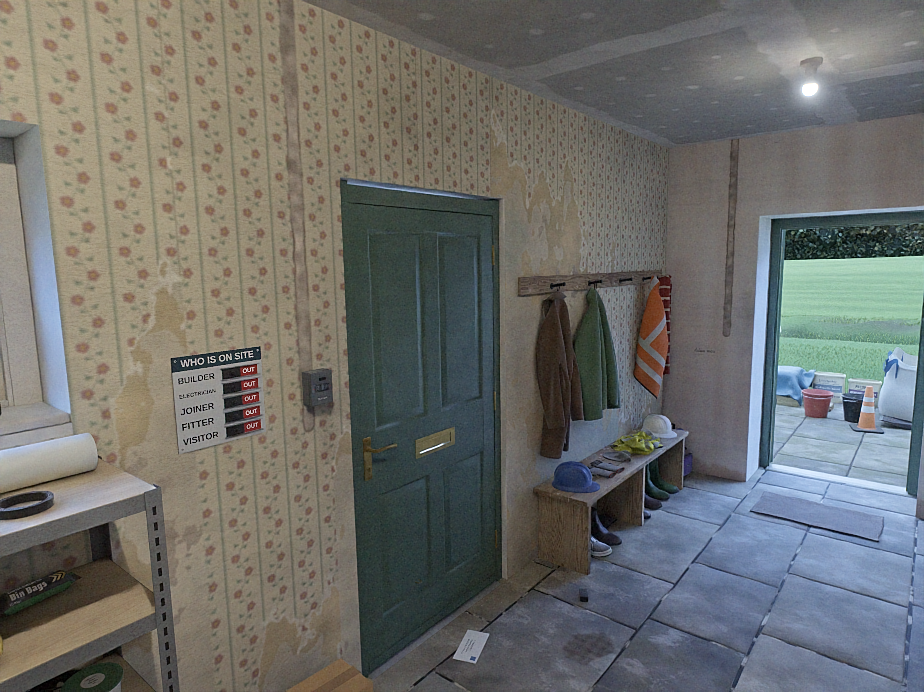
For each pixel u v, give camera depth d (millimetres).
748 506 4218
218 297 1849
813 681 2462
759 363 4744
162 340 1723
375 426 2469
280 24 1949
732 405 4673
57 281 1507
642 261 4481
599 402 3658
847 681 2459
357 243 2318
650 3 2074
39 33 1440
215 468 1882
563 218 3499
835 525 3879
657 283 4395
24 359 1646
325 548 2259
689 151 4658
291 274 2052
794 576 3278
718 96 3269
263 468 2020
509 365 3161
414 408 2653
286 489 2100
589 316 3675
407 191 2508
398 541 2633
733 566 3396
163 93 1676
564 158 3457
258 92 1905
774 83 3045
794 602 3030
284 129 1989
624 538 3763
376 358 2456
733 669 2542
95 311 1580
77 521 1227
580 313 3754
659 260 4753
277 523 2081
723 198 4538
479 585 3137
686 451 4953
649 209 4515
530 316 3290
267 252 1972
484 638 2777
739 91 3179
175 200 1724
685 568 3386
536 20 2202
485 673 2545
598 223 3861
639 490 3908
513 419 3230
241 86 1858
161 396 1733
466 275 2877
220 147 1819
